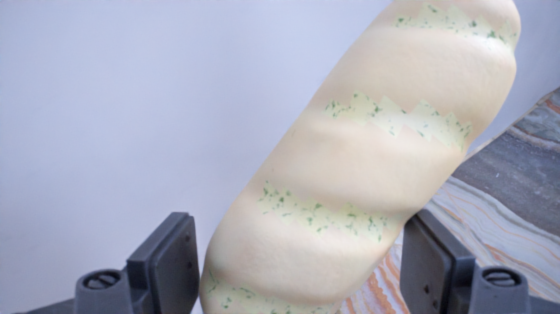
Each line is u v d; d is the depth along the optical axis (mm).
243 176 276
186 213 123
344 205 95
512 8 95
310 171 97
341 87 103
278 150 112
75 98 170
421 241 103
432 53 92
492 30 95
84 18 150
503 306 66
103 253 245
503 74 93
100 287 79
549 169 501
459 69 91
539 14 387
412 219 113
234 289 105
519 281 76
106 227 232
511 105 513
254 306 103
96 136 190
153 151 219
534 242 430
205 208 280
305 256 95
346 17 235
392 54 96
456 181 506
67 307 79
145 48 176
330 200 96
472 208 475
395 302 406
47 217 200
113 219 232
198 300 366
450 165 101
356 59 104
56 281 240
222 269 105
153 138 213
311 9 214
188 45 187
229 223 111
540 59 472
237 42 198
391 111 96
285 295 97
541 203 466
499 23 94
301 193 99
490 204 475
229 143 247
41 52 147
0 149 160
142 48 175
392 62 95
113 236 241
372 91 96
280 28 207
